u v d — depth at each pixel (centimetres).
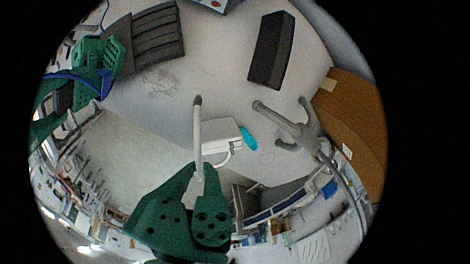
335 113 12.1
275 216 84.6
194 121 11.3
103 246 218.7
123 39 8.2
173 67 16.6
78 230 151.7
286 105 21.2
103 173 152.7
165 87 18.9
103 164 136.5
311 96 18.8
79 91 5.0
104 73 7.6
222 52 15.2
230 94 20.4
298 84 17.6
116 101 19.0
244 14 9.2
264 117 23.4
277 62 10.9
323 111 16.2
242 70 17.3
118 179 160.8
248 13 8.9
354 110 6.8
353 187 28.4
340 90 10.0
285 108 21.7
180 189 9.2
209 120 23.2
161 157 127.4
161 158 128.4
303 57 13.0
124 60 10.8
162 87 18.8
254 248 117.9
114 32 6.3
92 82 6.6
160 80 17.9
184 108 21.9
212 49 14.8
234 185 165.3
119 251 265.8
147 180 157.4
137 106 20.6
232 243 115.6
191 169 11.3
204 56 15.7
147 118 22.7
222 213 5.0
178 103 21.2
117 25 5.5
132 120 22.6
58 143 26.2
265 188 152.9
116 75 11.4
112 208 306.8
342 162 37.7
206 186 8.5
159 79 17.7
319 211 72.0
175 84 18.7
